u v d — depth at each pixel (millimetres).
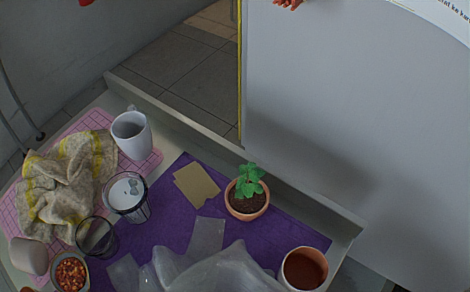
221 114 1913
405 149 619
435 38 409
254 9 620
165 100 1997
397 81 524
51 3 1455
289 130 842
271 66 714
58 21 1591
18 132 1710
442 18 368
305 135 813
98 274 512
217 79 2120
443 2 344
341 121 694
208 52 2324
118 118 622
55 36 1636
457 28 356
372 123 636
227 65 2218
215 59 2266
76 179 569
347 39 534
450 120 490
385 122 610
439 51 419
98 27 1913
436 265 806
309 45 601
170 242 558
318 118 737
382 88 558
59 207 539
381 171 717
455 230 654
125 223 580
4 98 1478
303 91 706
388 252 943
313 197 553
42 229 547
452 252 712
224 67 2204
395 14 433
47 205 581
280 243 557
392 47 483
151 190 628
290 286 434
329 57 591
